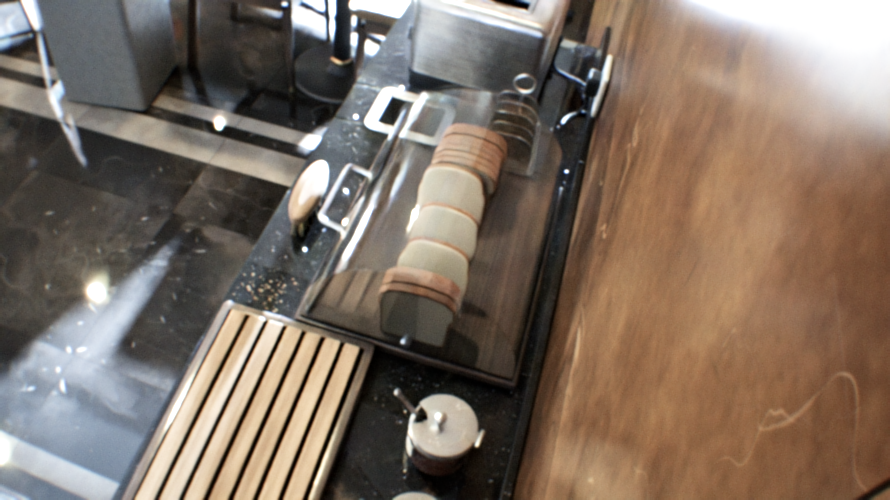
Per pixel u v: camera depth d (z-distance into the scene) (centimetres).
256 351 87.6
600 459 40.9
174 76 268.4
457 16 116.8
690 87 46.3
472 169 100.7
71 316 194.3
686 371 29.8
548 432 66.3
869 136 18.4
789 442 18.2
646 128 61.0
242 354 87.1
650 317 39.5
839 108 20.9
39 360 183.7
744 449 21.1
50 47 230.6
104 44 227.7
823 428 16.6
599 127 109.6
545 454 63.7
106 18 218.9
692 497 24.2
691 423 27.0
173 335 195.6
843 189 19.3
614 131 86.3
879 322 15.4
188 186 232.3
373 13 230.4
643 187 54.2
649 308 40.4
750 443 20.8
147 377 186.0
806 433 17.4
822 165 21.3
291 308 96.8
